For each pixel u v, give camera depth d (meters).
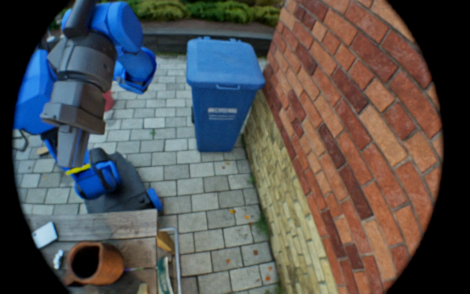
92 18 0.264
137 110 2.144
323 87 0.826
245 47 1.437
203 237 1.474
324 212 0.863
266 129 1.488
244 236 1.515
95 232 0.607
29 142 1.693
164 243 0.876
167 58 2.839
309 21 0.865
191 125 2.124
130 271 0.559
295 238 1.128
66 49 0.246
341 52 0.700
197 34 2.735
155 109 2.195
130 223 0.646
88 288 0.502
